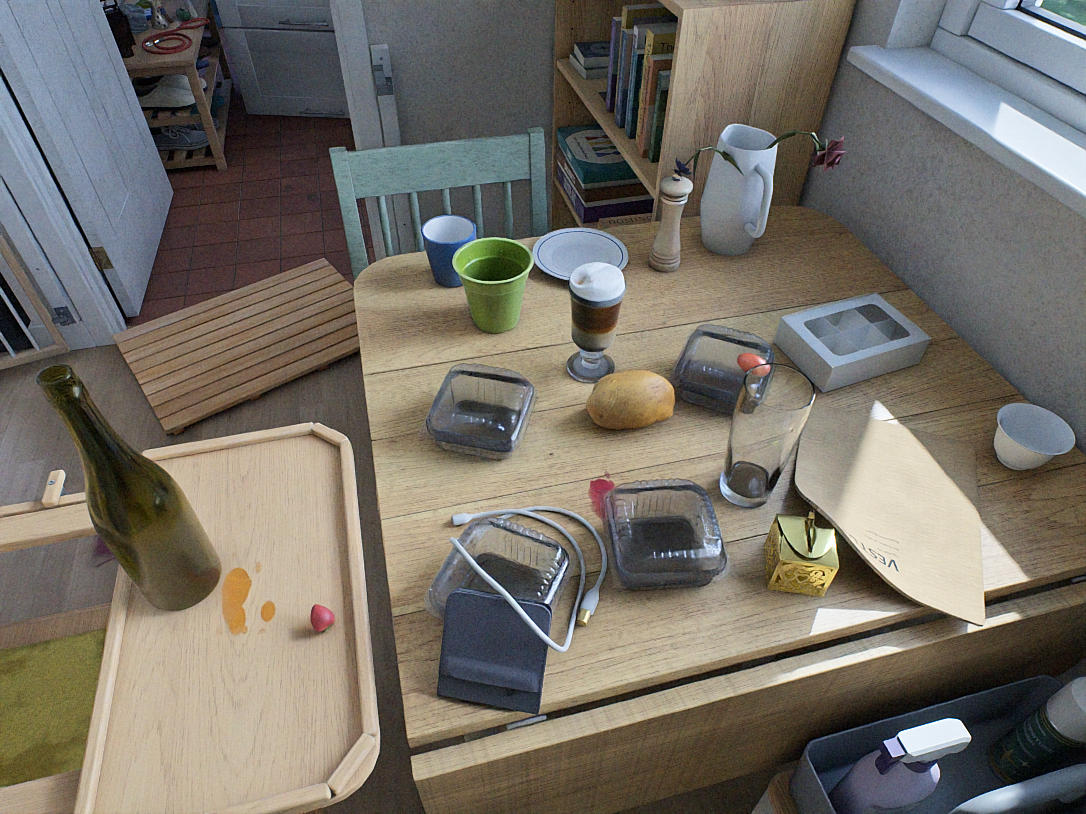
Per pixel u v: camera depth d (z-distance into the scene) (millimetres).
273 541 827
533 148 1301
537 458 919
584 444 937
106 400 2035
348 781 647
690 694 733
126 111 2459
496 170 1309
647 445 937
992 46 1111
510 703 686
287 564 806
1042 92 1030
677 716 732
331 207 2806
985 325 1094
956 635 783
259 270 2497
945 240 1143
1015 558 821
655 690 1464
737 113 1313
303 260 2544
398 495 874
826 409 983
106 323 2152
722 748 849
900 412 986
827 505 853
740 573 802
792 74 1287
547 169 2185
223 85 3470
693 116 1294
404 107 1949
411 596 777
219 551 816
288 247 2602
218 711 689
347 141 3215
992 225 1051
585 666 724
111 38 2420
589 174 1860
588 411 932
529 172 1327
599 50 1829
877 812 795
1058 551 829
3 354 2168
